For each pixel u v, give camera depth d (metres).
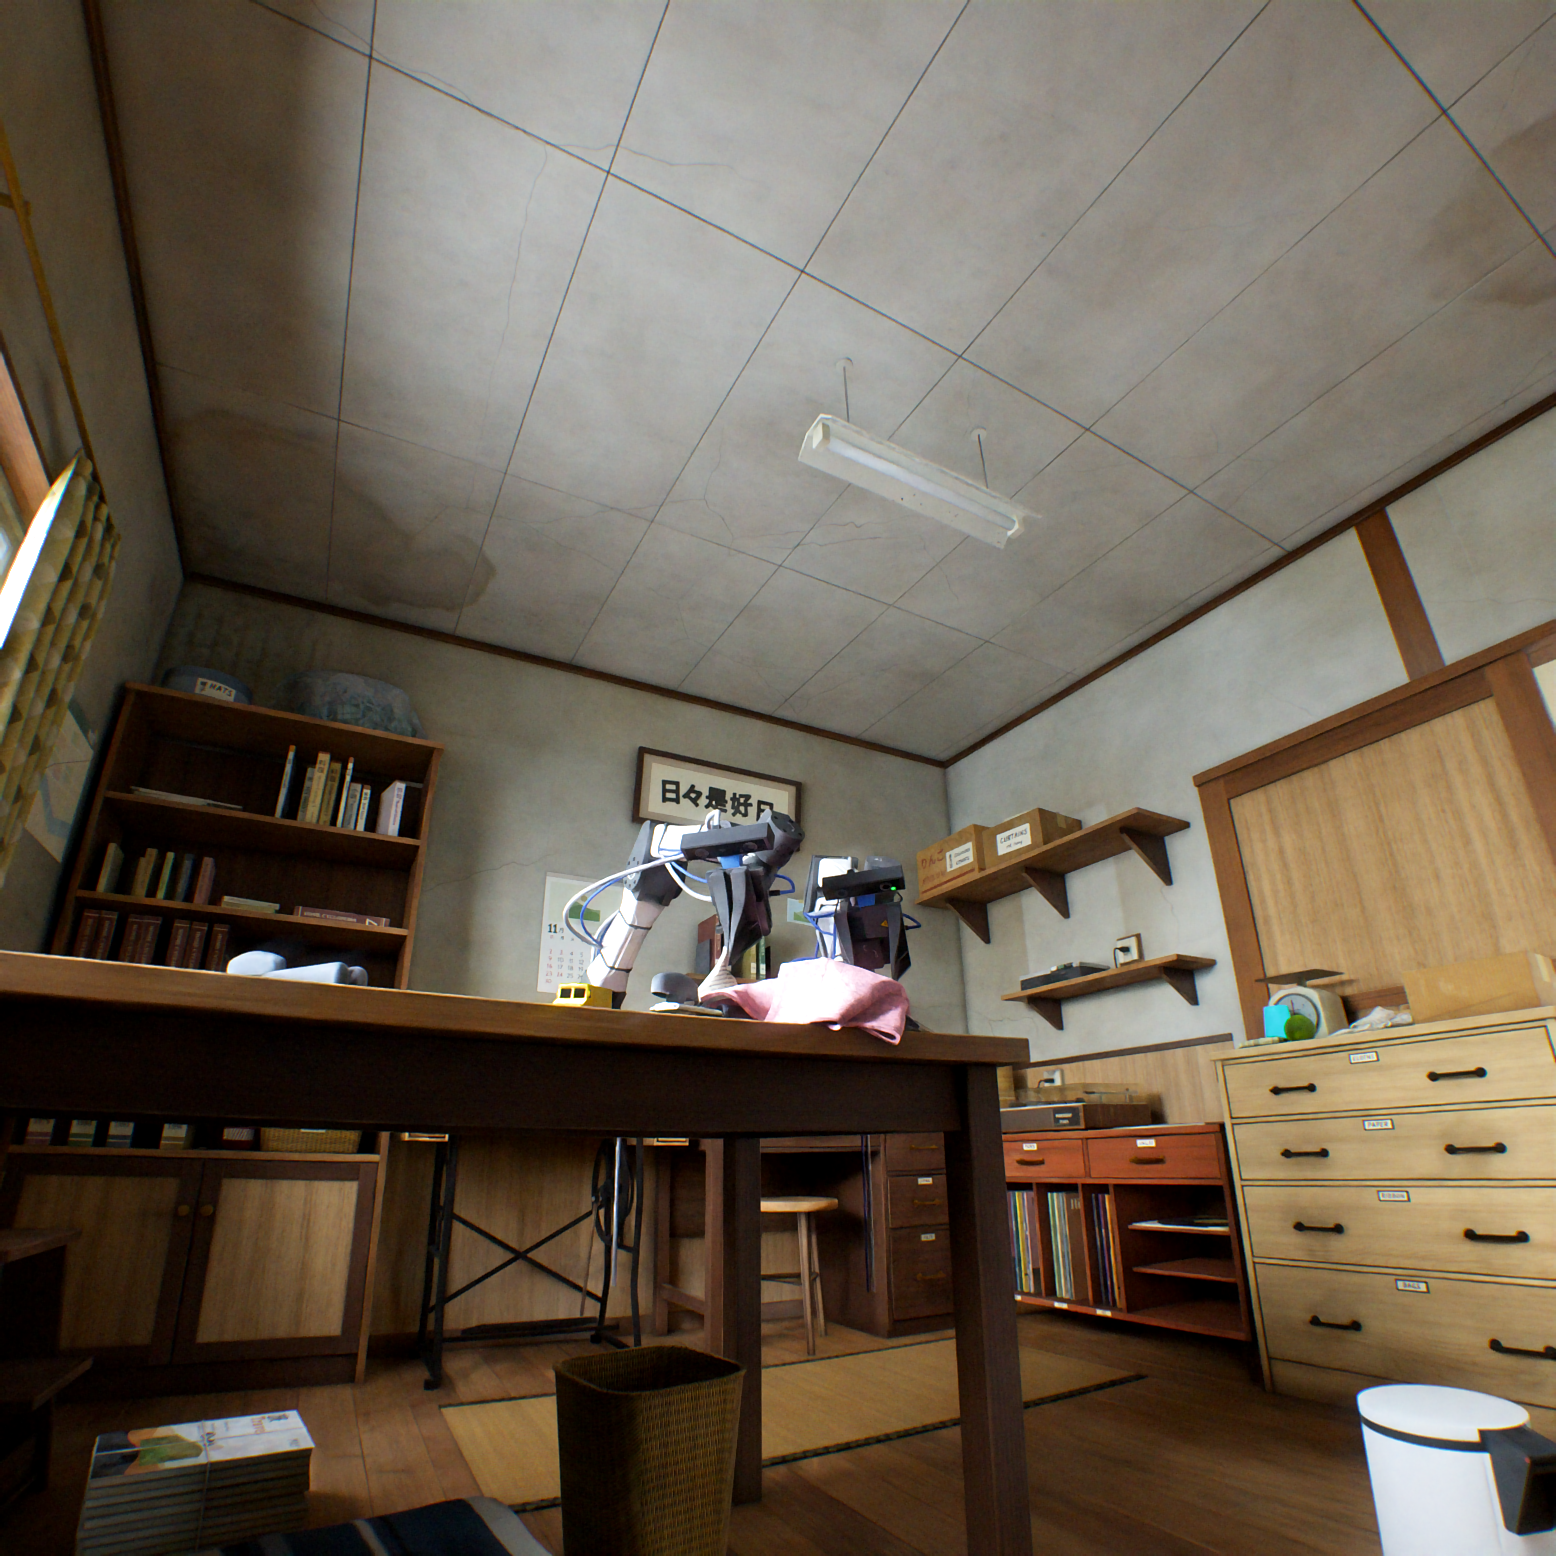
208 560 2.579
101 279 1.527
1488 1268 1.474
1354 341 1.849
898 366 1.964
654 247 1.678
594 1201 2.425
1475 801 1.997
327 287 1.733
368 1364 2.120
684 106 1.423
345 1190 2.068
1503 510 2.041
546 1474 1.411
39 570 1.444
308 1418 1.671
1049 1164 2.514
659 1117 0.819
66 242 1.356
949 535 2.543
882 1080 0.960
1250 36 1.298
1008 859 3.186
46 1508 1.187
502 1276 2.439
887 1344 2.410
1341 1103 1.775
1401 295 1.732
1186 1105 2.624
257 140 1.444
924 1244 2.636
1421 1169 1.608
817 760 3.694
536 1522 1.228
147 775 2.383
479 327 1.846
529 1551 0.906
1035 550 2.602
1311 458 2.199
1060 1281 2.470
